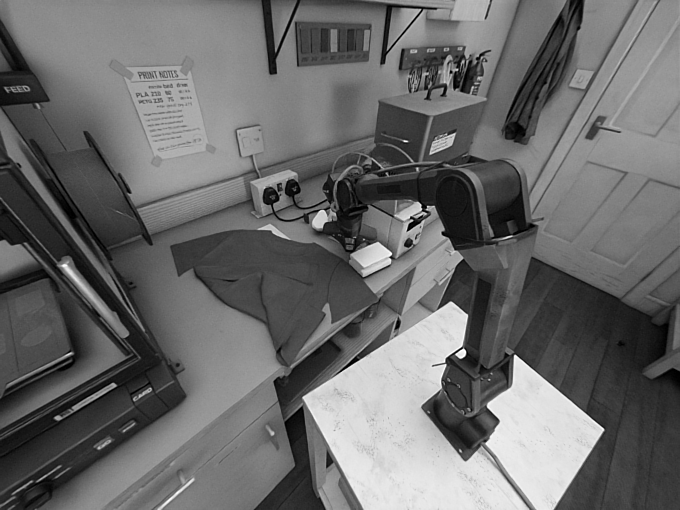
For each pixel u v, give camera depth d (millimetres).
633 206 1722
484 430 417
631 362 1615
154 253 770
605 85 1572
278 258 778
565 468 449
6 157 241
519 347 1646
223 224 887
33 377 421
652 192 1636
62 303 541
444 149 842
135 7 593
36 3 507
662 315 1785
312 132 1079
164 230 847
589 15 1509
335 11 903
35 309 473
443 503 408
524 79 1682
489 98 1999
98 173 413
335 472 978
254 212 940
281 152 1025
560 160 1860
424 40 1262
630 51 1465
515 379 555
